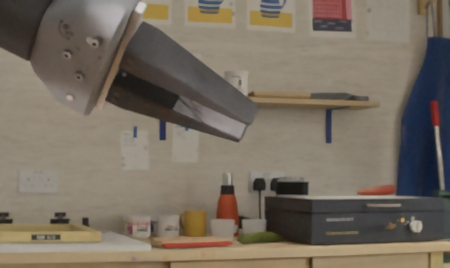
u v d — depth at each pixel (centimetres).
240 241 277.8
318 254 267.2
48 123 313.1
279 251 263.0
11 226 289.2
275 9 343.5
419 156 359.5
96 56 52.4
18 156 309.2
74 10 51.0
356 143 352.9
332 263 270.8
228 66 336.3
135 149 323.2
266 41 341.8
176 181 327.9
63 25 51.5
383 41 358.8
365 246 272.5
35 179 310.0
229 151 335.1
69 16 51.2
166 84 53.7
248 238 278.8
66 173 314.6
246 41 339.1
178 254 252.8
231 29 337.2
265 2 342.2
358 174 352.7
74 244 250.1
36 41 53.3
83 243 254.2
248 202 336.9
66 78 54.7
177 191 327.9
